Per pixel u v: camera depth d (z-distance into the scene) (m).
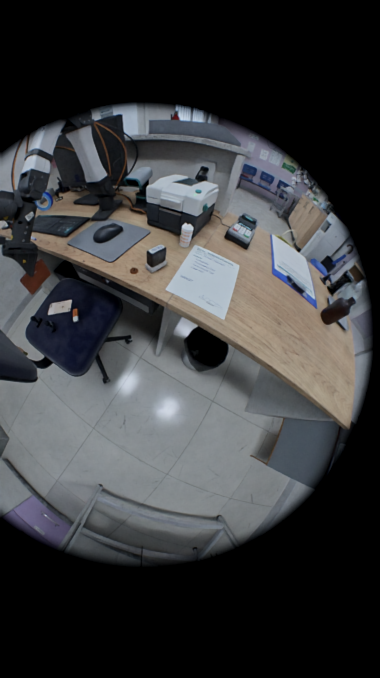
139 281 0.335
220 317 0.296
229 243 0.393
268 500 0.523
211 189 0.280
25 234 0.255
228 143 0.202
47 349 0.583
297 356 0.254
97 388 0.962
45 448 0.791
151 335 1.086
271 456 0.550
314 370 0.236
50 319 0.631
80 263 0.380
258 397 0.790
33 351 1.068
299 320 0.289
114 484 0.711
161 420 0.877
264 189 2.343
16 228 0.231
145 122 0.696
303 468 0.301
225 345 0.755
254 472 0.665
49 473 0.714
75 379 0.985
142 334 1.091
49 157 0.162
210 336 0.846
